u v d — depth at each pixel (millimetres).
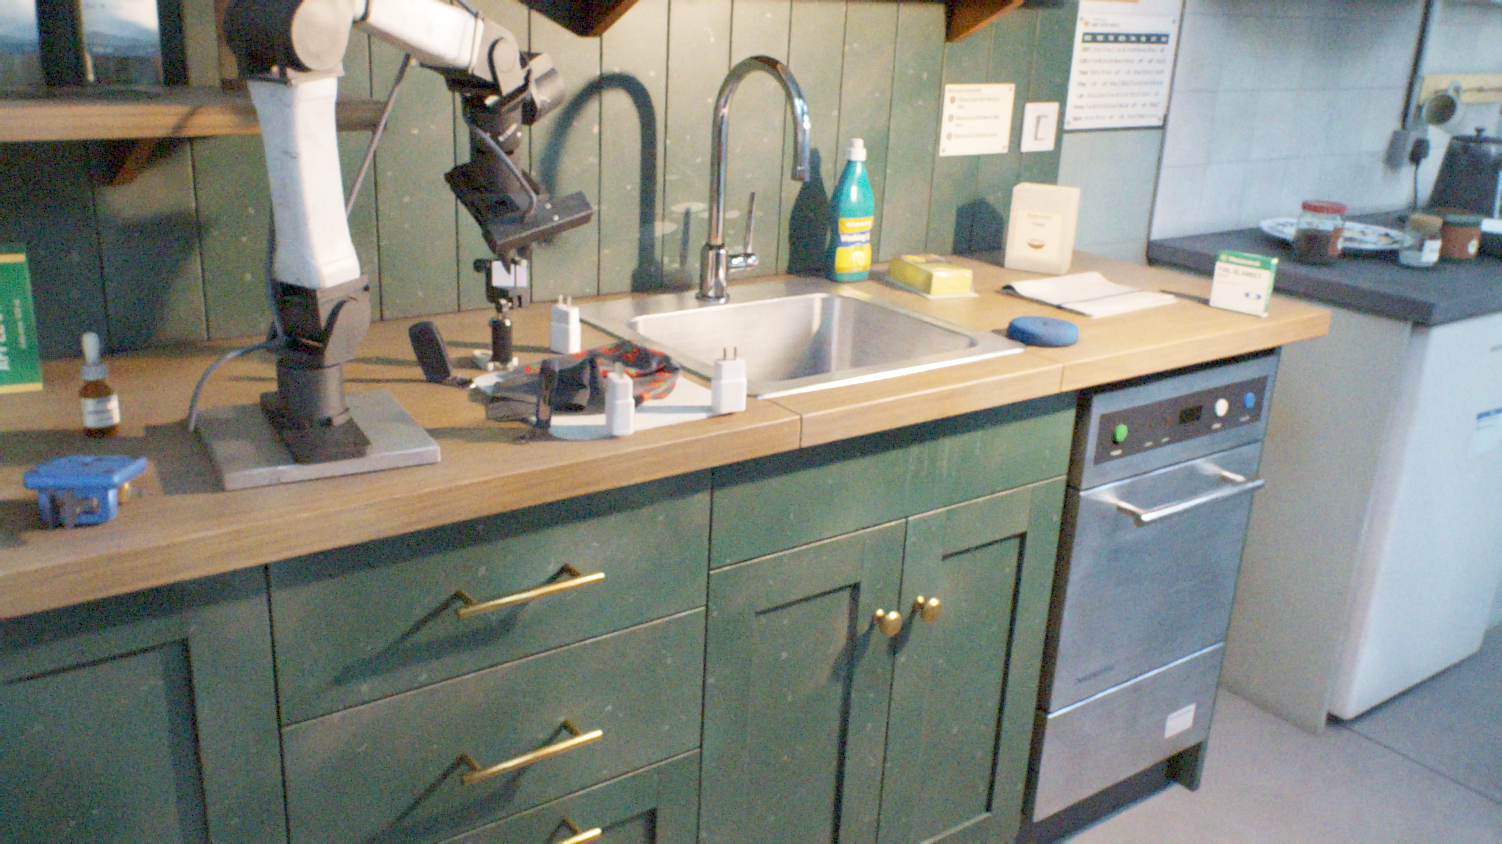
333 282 1231
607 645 1433
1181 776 2404
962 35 2170
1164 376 1939
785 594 1576
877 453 1600
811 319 2005
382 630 1260
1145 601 2068
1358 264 2557
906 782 1829
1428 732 2626
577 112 1826
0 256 1353
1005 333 1838
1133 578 2028
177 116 1324
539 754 1365
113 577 1052
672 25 1876
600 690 1446
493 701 1363
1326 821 2324
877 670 1720
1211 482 2082
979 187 2346
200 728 1177
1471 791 2435
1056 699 1998
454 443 1316
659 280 1991
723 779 1605
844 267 2082
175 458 1242
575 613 1394
